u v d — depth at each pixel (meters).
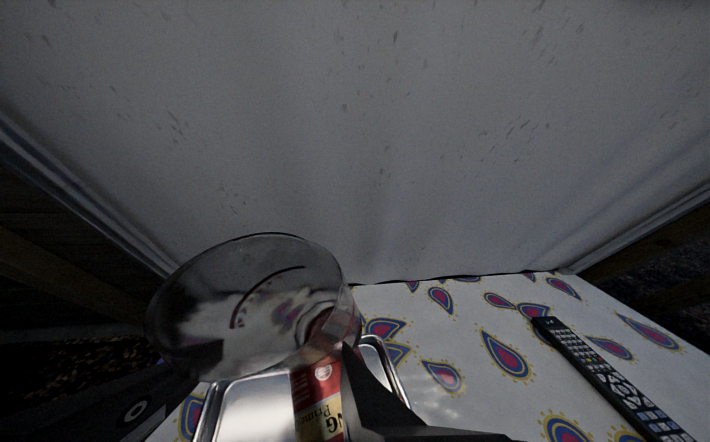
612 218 0.343
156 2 0.110
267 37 0.123
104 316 0.810
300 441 0.162
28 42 0.114
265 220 0.241
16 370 0.721
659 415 0.222
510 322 0.341
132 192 0.194
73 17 0.109
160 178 0.184
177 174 0.183
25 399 0.649
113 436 0.053
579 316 0.361
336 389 0.181
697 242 2.020
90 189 0.176
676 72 0.172
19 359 0.750
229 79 0.139
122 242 0.212
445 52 0.143
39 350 0.786
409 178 0.222
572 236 0.384
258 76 0.138
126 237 0.205
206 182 0.192
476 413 0.227
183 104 0.145
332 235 0.280
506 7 0.128
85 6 0.107
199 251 0.273
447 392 0.244
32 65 0.121
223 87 0.142
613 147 0.226
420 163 0.210
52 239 0.473
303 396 0.182
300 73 0.139
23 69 0.123
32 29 0.110
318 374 0.192
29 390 0.674
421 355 0.282
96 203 0.182
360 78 0.150
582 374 0.269
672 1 0.138
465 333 0.317
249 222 0.238
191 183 0.191
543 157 0.226
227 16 0.117
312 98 0.152
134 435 0.057
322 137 0.176
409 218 0.274
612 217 0.341
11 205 0.396
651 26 0.147
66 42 0.115
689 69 0.172
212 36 0.123
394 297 0.377
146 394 0.060
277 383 0.242
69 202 0.170
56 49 0.117
